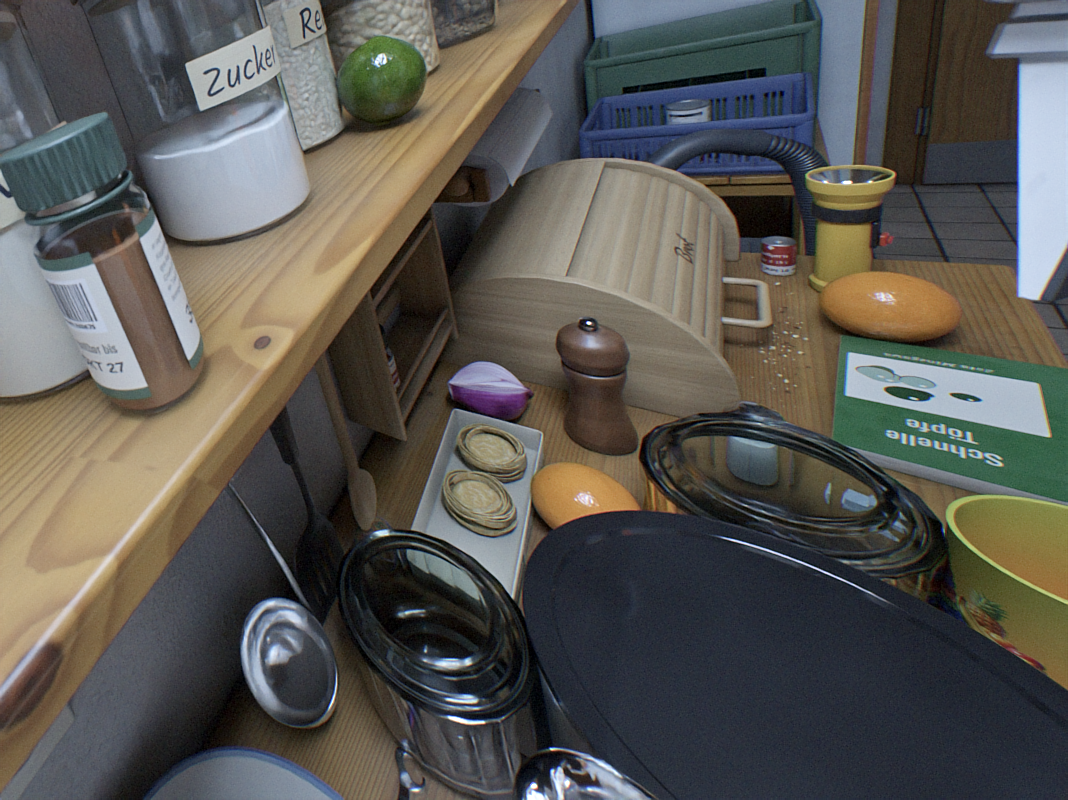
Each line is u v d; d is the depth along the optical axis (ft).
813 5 3.884
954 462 1.288
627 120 4.606
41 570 0.392
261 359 0.517
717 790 0.740
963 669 0.751
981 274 1.717
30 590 0.380
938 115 4.851
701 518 1.023
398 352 2.063
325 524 1.524
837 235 1.782
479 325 2.063
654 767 0.780
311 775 1.099
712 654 0.860
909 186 5.170
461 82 1.087
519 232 2.118
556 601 1.001
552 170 2.448
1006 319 1.569
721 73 4.471
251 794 1.158
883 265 1.881
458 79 1.115
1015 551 0.997
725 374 1.534
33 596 0.374
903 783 0.689
